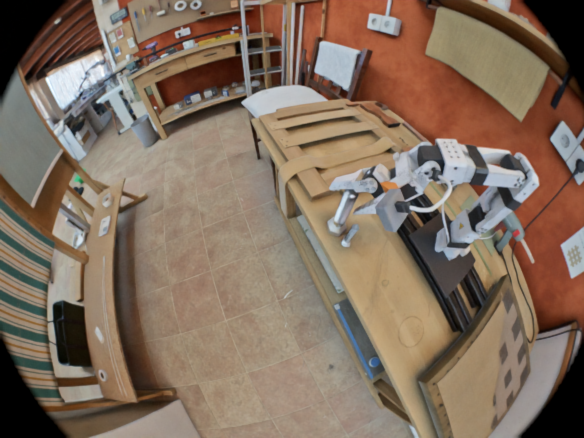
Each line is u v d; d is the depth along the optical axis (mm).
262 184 1279
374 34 542
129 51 912
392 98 693
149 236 1056
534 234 244
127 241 1027
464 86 345
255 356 731
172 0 681
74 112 1206
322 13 670
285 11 901
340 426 505
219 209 1171
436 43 270
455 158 141
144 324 751
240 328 804
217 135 1626
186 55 1066
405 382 213
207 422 488
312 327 813
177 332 759
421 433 129
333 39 786
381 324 282
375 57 632
